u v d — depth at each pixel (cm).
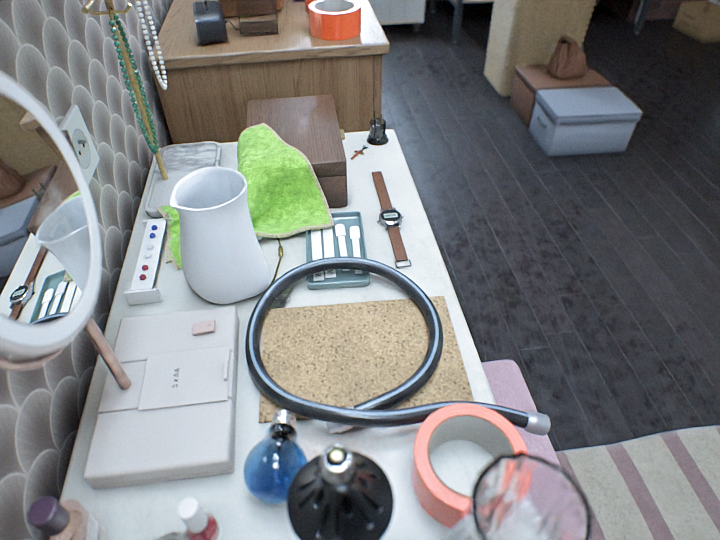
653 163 224.0
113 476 46.9
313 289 67.2
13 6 51.5
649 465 125.5
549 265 178.0
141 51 96.1
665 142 236.9
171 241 72.4
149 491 48.5
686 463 125.6
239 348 60.7
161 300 65.9
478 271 176.3
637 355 150.0
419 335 61.2
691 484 121.7
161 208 76.9
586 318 160.6
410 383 54.2
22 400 46.7
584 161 225.4
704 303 164.4
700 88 278.4
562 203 203.5
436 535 45.4
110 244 72.1
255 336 59.7
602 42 326.8
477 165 223.6
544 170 220.5
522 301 166.1
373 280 68.6
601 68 297.3
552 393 141.3
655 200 204.5
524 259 180.4
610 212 199.1
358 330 61.9
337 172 75.3
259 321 61.4
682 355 149.8
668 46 322.5
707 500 118.9
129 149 84.2
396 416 49.9
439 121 252.1
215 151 90.9
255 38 100.4
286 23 106.4
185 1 118.6
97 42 74.1
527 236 189.2
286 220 76.5
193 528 41.9
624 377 144.6
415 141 238.7
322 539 33.9
